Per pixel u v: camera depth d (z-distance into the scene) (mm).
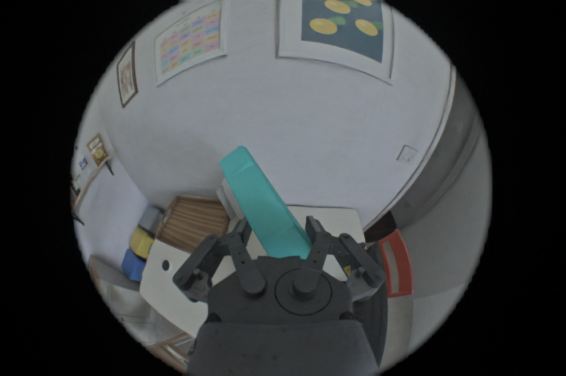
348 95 241
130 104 177
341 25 86
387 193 499
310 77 224
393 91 185
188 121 316
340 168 428
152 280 236
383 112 246
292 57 185
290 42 152
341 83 220
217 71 207
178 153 420
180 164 469
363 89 216
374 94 216
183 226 467
